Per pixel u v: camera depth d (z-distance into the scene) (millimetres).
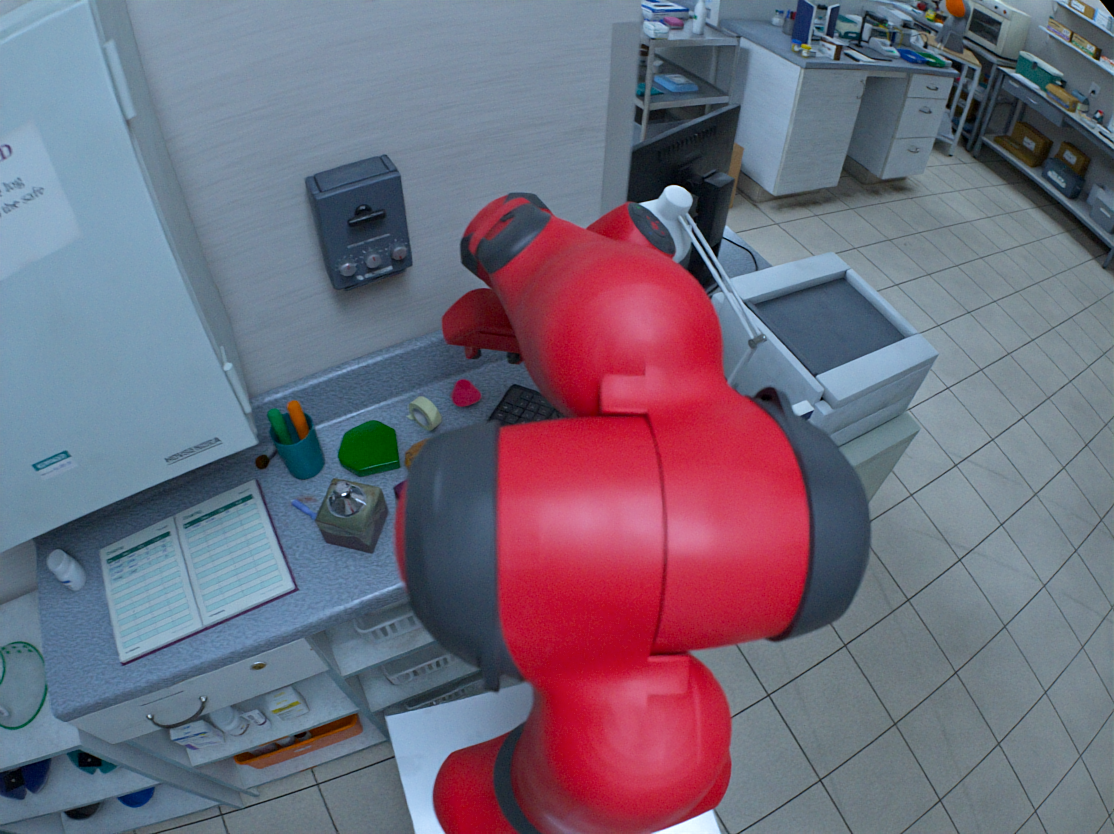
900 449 1350
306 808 1528
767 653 1763
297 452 956
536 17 696
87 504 675
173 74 563
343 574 924
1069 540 1910
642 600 254
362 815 1524
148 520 976
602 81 812
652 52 2401
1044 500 2021
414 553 264
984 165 3737
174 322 566
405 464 1017
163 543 939
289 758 1497
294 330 935
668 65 3004
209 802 1423
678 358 296
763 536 254
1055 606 1760
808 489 259
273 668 943
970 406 2298
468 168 849
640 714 271
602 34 748
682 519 253
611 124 879
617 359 295
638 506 253
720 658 1763
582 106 835
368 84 688
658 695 275
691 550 252
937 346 2498
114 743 926
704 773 267
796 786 1530
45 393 541
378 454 1018
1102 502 1999
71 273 469
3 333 468
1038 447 2172
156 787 1432
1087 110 2957
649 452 265
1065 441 2189
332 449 1052
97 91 364
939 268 2848
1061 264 3018
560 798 288
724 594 256
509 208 487
